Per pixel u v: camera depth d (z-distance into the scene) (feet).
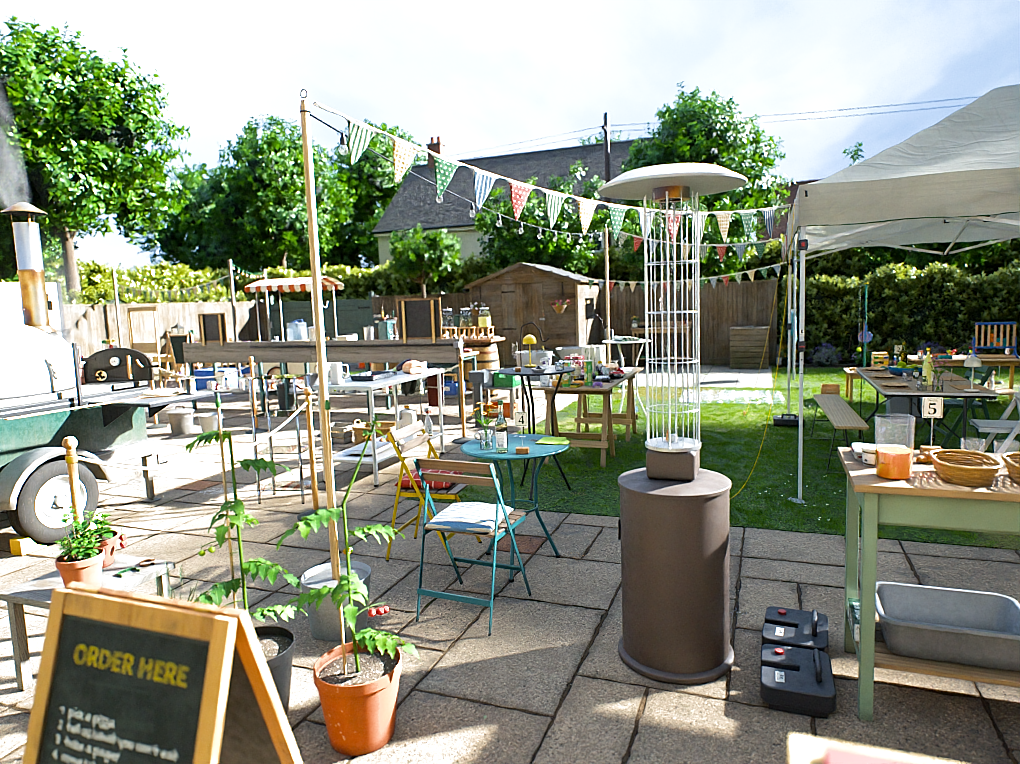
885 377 19.478
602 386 19.848
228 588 7.952
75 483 10.629
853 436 23.003
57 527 15.027
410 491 13.012
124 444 17.551
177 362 43.967
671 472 8.906
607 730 7.885
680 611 8.684
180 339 43.289
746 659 9.303
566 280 44.707
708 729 7.838
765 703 8.293
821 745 2.536
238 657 4.927
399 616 10.962
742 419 26.566
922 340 43.895
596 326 49.462
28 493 14.403
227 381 35.184
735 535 14.088
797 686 8.089
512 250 65.083
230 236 98.356
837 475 18.330
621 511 9.231
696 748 7.518
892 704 8.185
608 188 8.609
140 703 4.746
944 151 16.037
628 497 8.960
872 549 7.645
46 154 44.967
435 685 8.945
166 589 9.830
